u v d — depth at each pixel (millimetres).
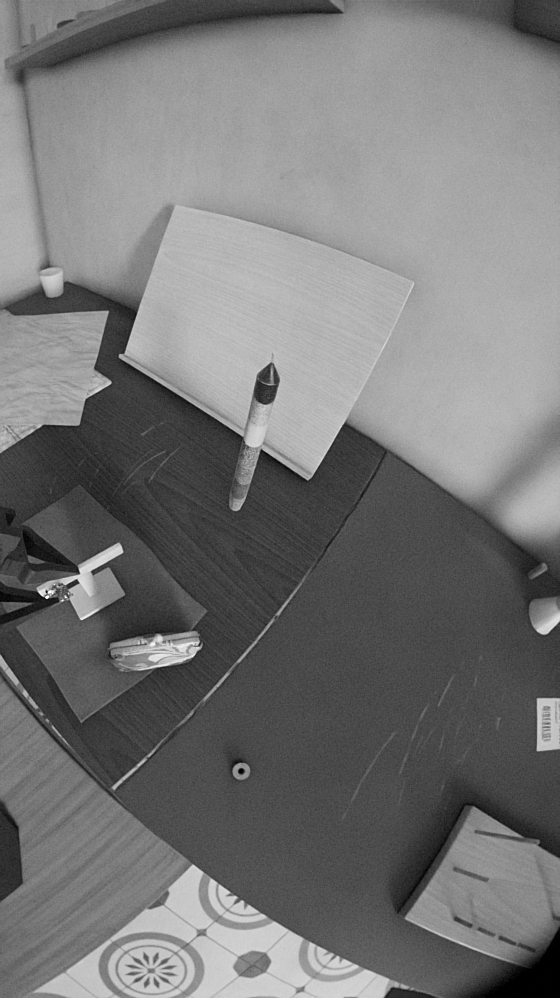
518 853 139
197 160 503
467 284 339
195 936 440
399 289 383
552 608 318
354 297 423
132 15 280
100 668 349
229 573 427
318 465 508
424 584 405
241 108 390
